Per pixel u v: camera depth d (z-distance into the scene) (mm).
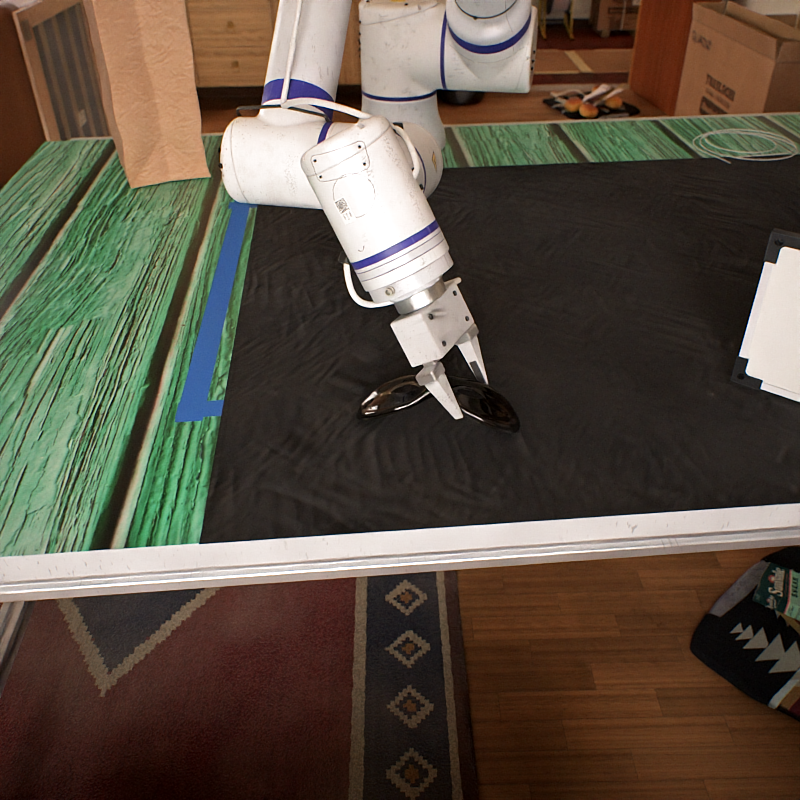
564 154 1665
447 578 1729
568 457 846
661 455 847
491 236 1321
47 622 1643
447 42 1523
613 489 803
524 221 1371
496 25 1424
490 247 1285
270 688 1509
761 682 1480
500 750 1408
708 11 3185
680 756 1395
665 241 1297
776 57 2957
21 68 2985
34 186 1542
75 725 1450
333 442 871
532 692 1503
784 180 1522
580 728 1441
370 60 1584
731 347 1025
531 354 1016
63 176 1587
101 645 1594
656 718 1456
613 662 1556
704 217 1377
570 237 1314
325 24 928
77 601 1688
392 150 774
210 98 5048
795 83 2761
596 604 1674
